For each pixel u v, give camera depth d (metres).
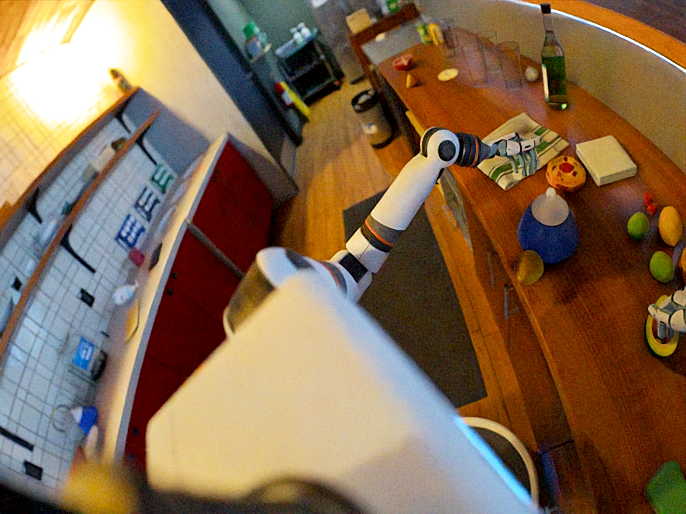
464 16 1.230
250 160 2.494
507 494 0.066
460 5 1.195
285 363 0.136
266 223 2.470
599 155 0.491
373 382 0.109
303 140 3.523
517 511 0.060
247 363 0.149
